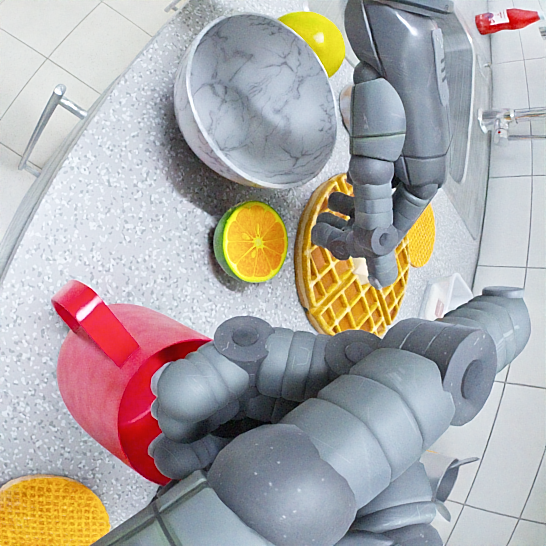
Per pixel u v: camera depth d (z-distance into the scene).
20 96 0.888
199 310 0.295
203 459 0.101
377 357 0.064
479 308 0.070
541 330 0.517
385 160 0.176
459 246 0.600
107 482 0.244
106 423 0.157
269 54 0.280
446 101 0.173
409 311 0.494
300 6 0.350
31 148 0.438
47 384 0.219
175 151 0.274
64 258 0.227
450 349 0.057
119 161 0.247
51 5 0.884
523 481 0.428
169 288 0.278
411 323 0.069
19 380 0.206
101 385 0.165
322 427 0.053
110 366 0.168
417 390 0.054
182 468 0.097
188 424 0.091
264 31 0.258
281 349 0.087
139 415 0.262
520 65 0.737
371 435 0.051
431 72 0.156
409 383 0.054
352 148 0.182
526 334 0.069
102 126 0.236
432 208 0.530
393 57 0.151
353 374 0.064
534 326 0.529
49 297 0.221
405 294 0.485
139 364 0.157
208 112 0.286
